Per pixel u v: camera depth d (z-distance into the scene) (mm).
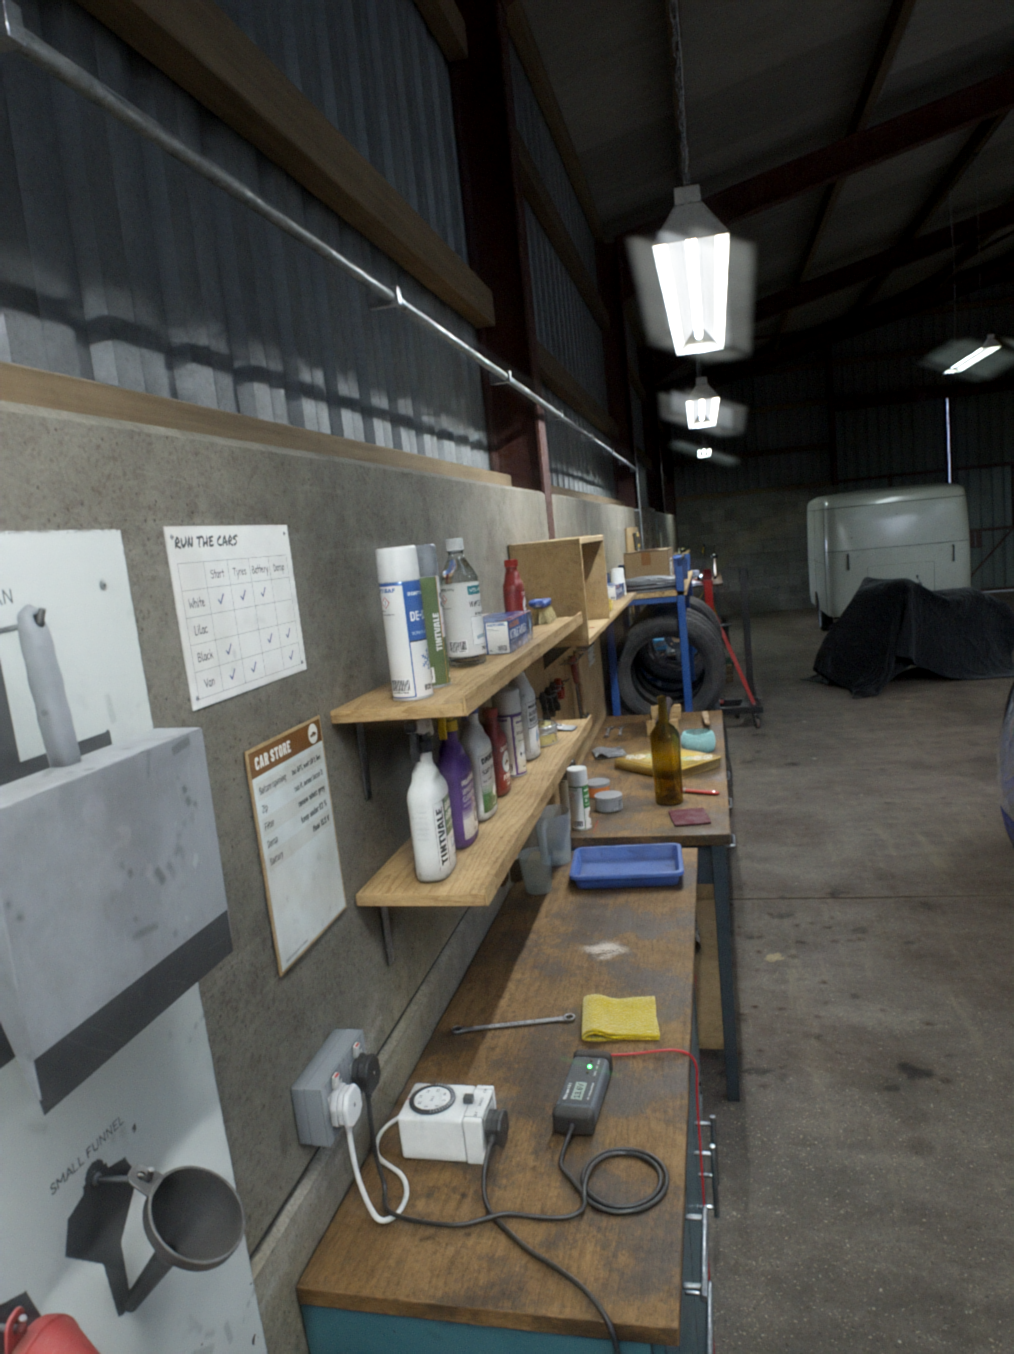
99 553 812
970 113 6733
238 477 1135
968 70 6838
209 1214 774
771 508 16512
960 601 8803
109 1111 774
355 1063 1242
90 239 1186
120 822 676
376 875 1469
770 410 16323
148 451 952
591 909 2194
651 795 3076
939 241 10974
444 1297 1088
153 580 948
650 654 5865
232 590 1100
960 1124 2548
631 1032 1615
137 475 931
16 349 1037
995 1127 2518
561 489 4442
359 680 1478
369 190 2022
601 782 3118
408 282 2504
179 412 1229
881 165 8468
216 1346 900
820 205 9046
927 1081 2758
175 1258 698
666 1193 1225
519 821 1675
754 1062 2960
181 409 1234
